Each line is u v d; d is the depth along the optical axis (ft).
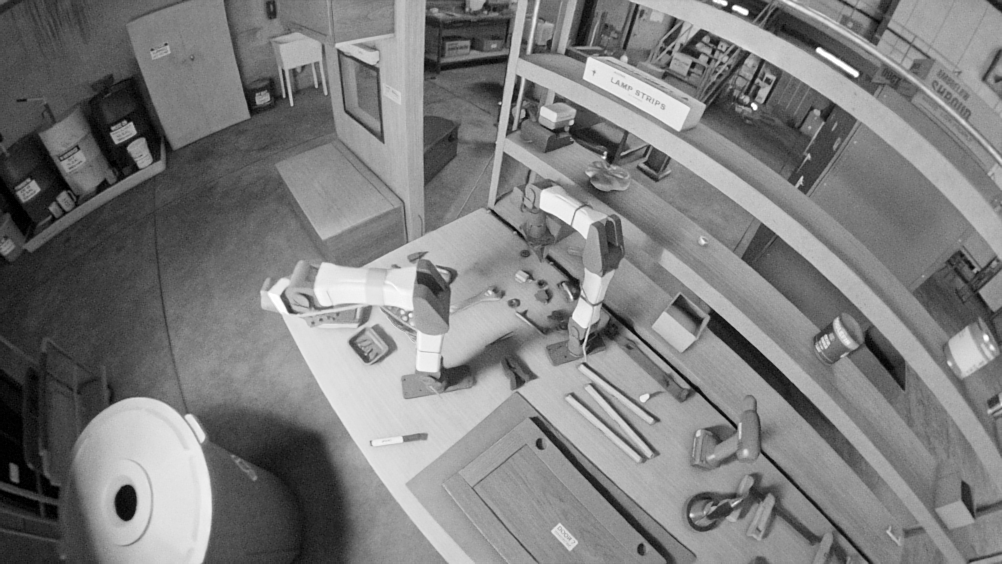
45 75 4.554
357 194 7.027
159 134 9.720
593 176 3.484
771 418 3.196
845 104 1.376
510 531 2.363
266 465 4.638
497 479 2.618
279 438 4.968
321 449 5.018
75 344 4.743
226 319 6.116
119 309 5.609
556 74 2.958
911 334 1.507
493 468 2.660
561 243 4.443
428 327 2.090
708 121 17.954
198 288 6.425
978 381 1.323
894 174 3.484
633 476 2.792
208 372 5.354
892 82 4.097
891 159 3.430
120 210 7.526
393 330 3.420
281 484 4.281
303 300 1.867
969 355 1.204
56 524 2.041
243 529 2.556
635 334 3.894
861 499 2.526
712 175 2.377
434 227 8.552
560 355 3.464
